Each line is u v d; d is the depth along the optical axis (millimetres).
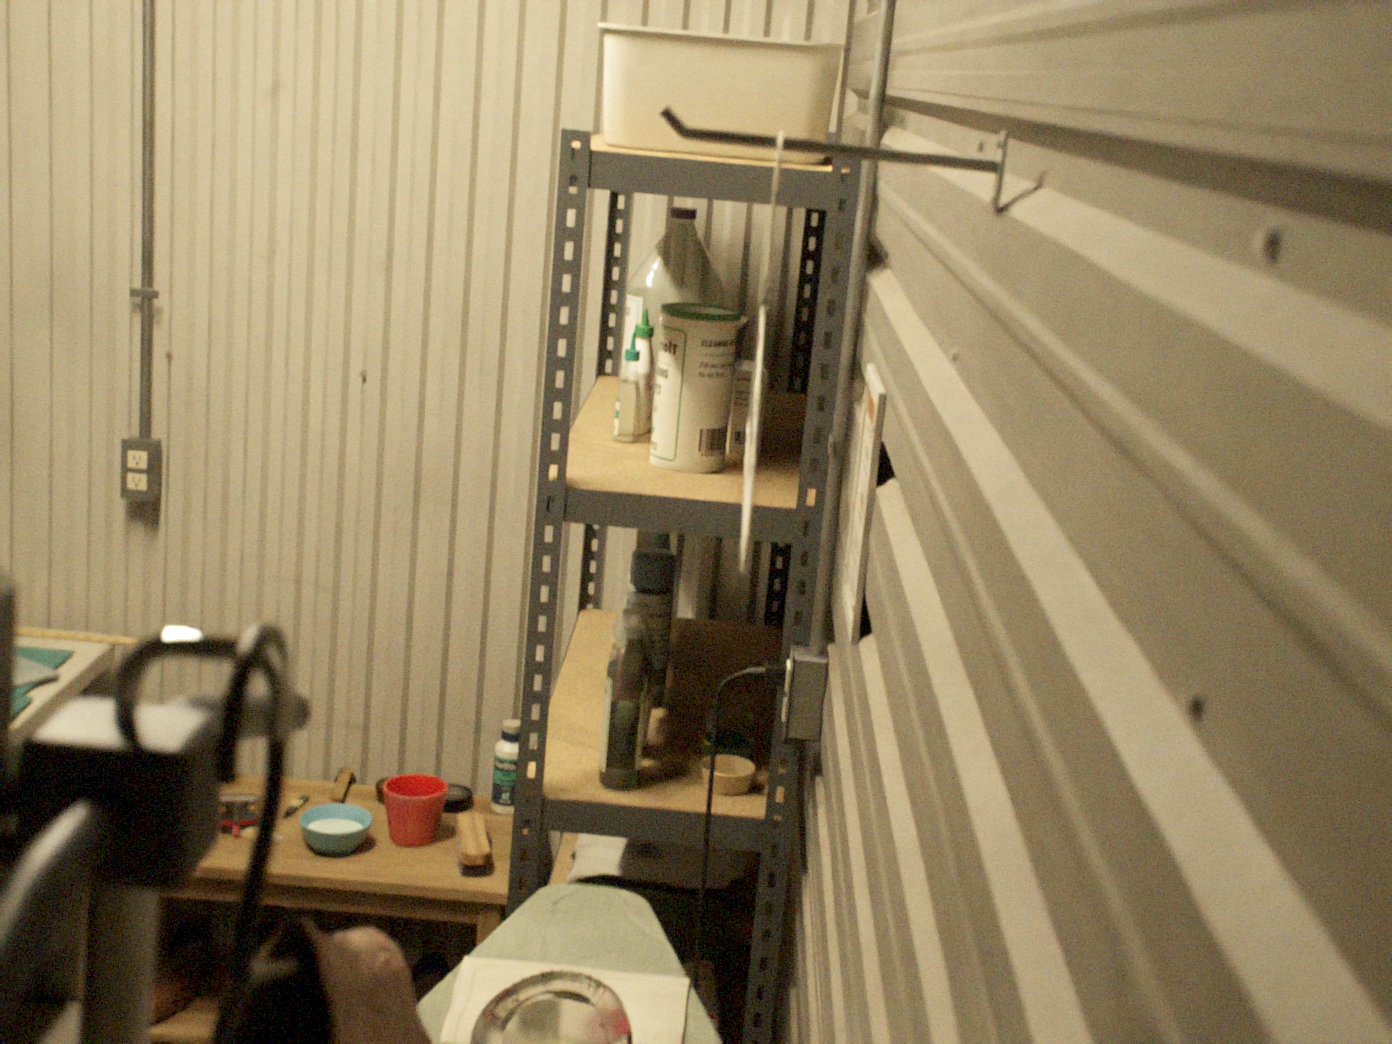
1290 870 504
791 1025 2243
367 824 3037
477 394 3199
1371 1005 439
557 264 2128
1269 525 486
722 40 2129
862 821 1547
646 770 2390
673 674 2774
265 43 3072
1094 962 644
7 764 544
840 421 2114
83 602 3319
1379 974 436
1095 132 795
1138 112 699
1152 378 635
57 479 3257
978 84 1215
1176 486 579
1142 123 696
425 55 3063
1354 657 409
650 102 2153
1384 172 427
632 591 2586
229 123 3104
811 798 2247
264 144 3109
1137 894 591
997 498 994
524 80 3077
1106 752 652
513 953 2007
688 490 2222
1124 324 690
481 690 3317
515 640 3284
